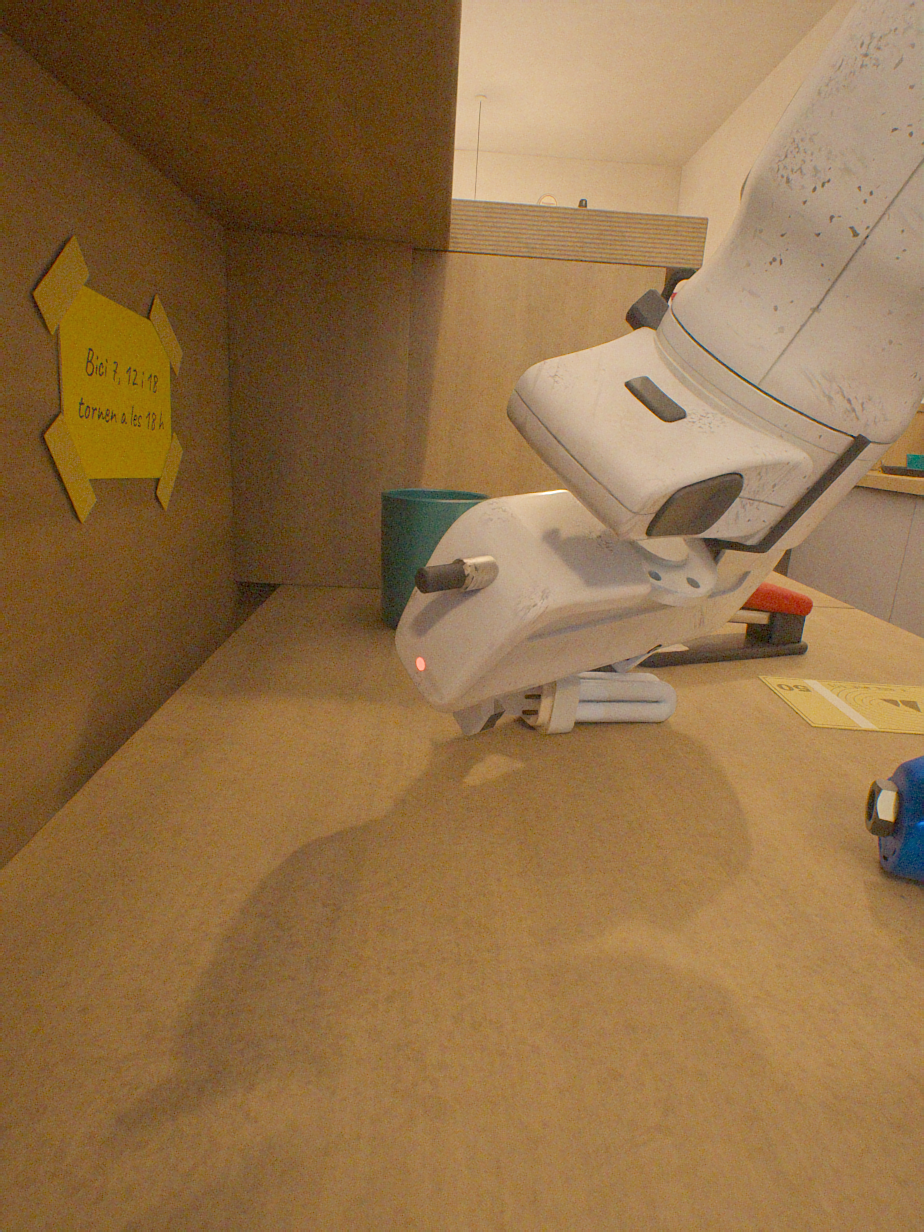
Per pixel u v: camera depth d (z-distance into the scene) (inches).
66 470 12.66
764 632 19.55
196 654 20.51
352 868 9.15
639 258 22.56
